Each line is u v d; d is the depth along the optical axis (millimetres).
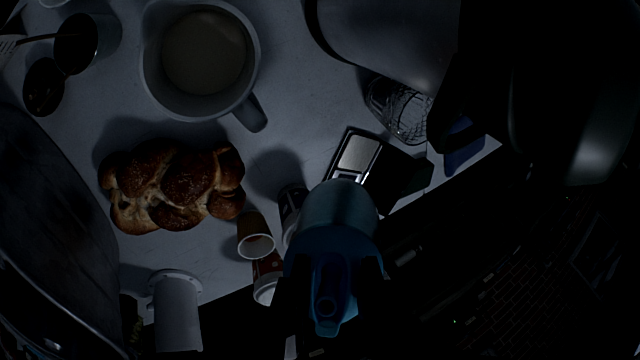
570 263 1468
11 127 98
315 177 411
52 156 173
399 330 71
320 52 289
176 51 158
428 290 1818
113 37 151
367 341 84
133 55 195
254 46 138
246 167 347
